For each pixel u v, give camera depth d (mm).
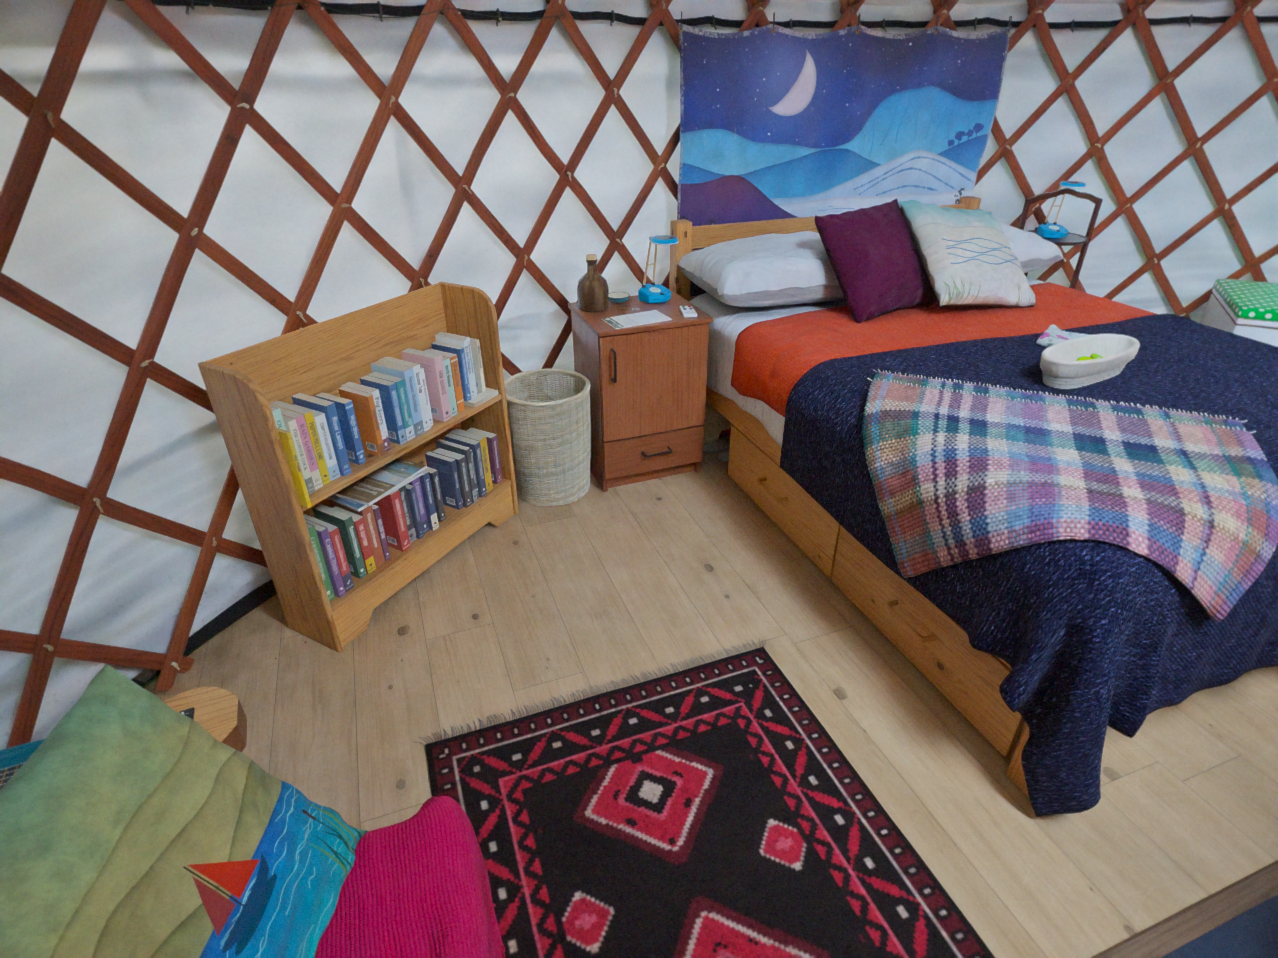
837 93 2705
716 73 2515
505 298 2440
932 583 1601
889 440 1690
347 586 1904
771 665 1843
